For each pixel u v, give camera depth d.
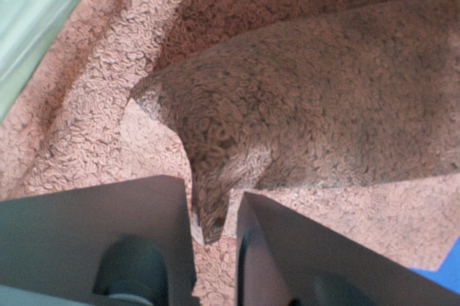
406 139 0.146
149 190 0.109
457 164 0.155
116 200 0.099
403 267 0.098
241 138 0.114
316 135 0.125
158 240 0.085
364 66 0.145
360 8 0.158
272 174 0.120
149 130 0.151
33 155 0.193
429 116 0.152
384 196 0.160
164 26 0.159
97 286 0.072
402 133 0.146
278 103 0.122
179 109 0.119
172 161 0.158
